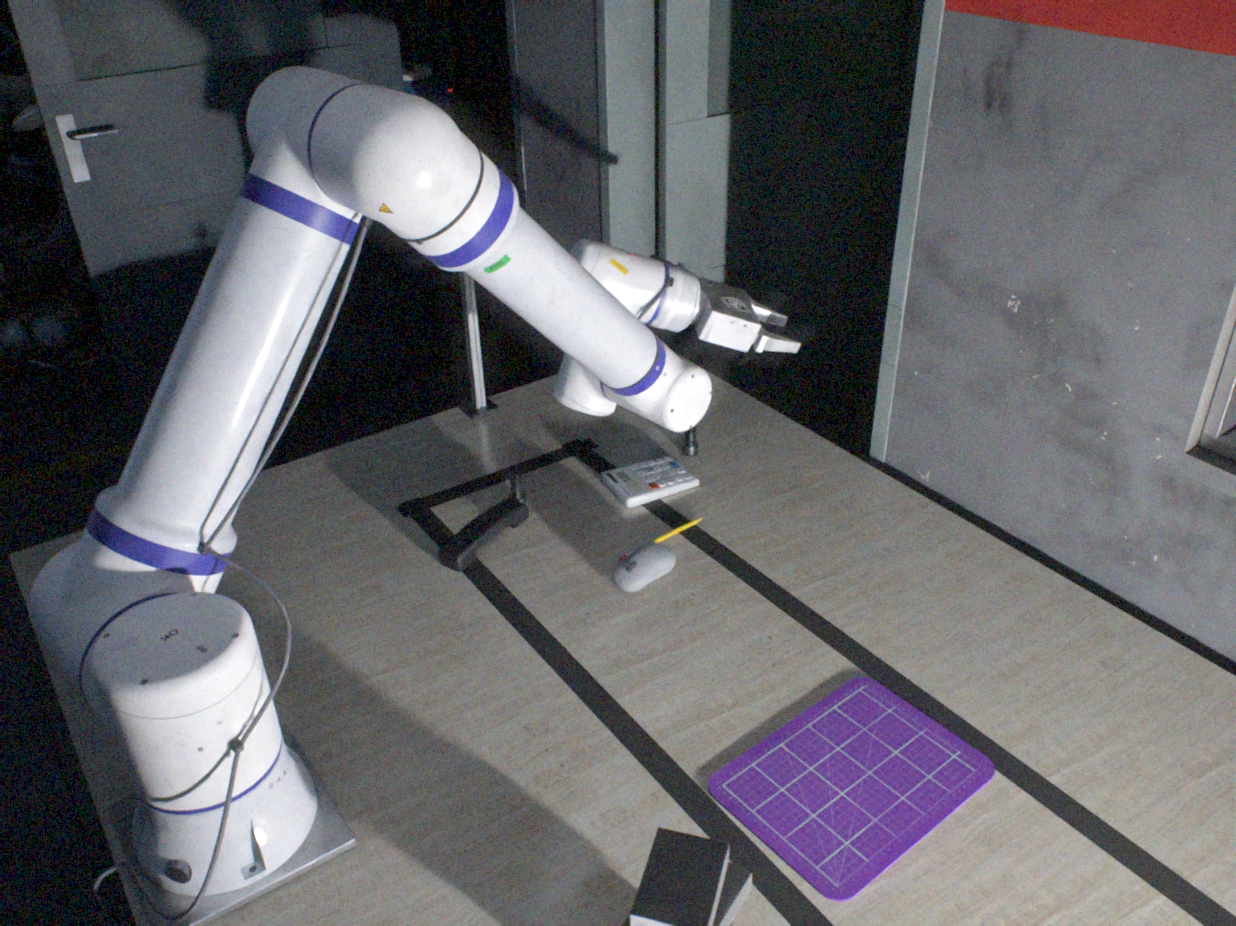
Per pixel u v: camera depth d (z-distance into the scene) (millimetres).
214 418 1156
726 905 970
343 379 3673
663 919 931
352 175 1057
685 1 2234
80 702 1414
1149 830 1211
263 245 1137
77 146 2895
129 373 3237
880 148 2710
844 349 2975
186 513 1169
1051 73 1412
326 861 1194
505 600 1581
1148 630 1500
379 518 1769
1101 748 1316
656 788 1275
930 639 1492
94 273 3059
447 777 1294
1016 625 1514
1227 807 1237
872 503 1782
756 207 2583
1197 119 1275
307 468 1907
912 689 1409
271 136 1144
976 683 1416
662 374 1458
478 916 1132
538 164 2605
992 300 1608
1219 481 1398
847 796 1256
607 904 1141
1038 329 1556
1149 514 1500
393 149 1037
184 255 3183
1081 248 1457
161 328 3235
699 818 1236
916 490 1872
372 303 3615
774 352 2836
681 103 2340
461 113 6789
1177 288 1362
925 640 1490
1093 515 1579
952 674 1432
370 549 1696
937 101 1576
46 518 3100
